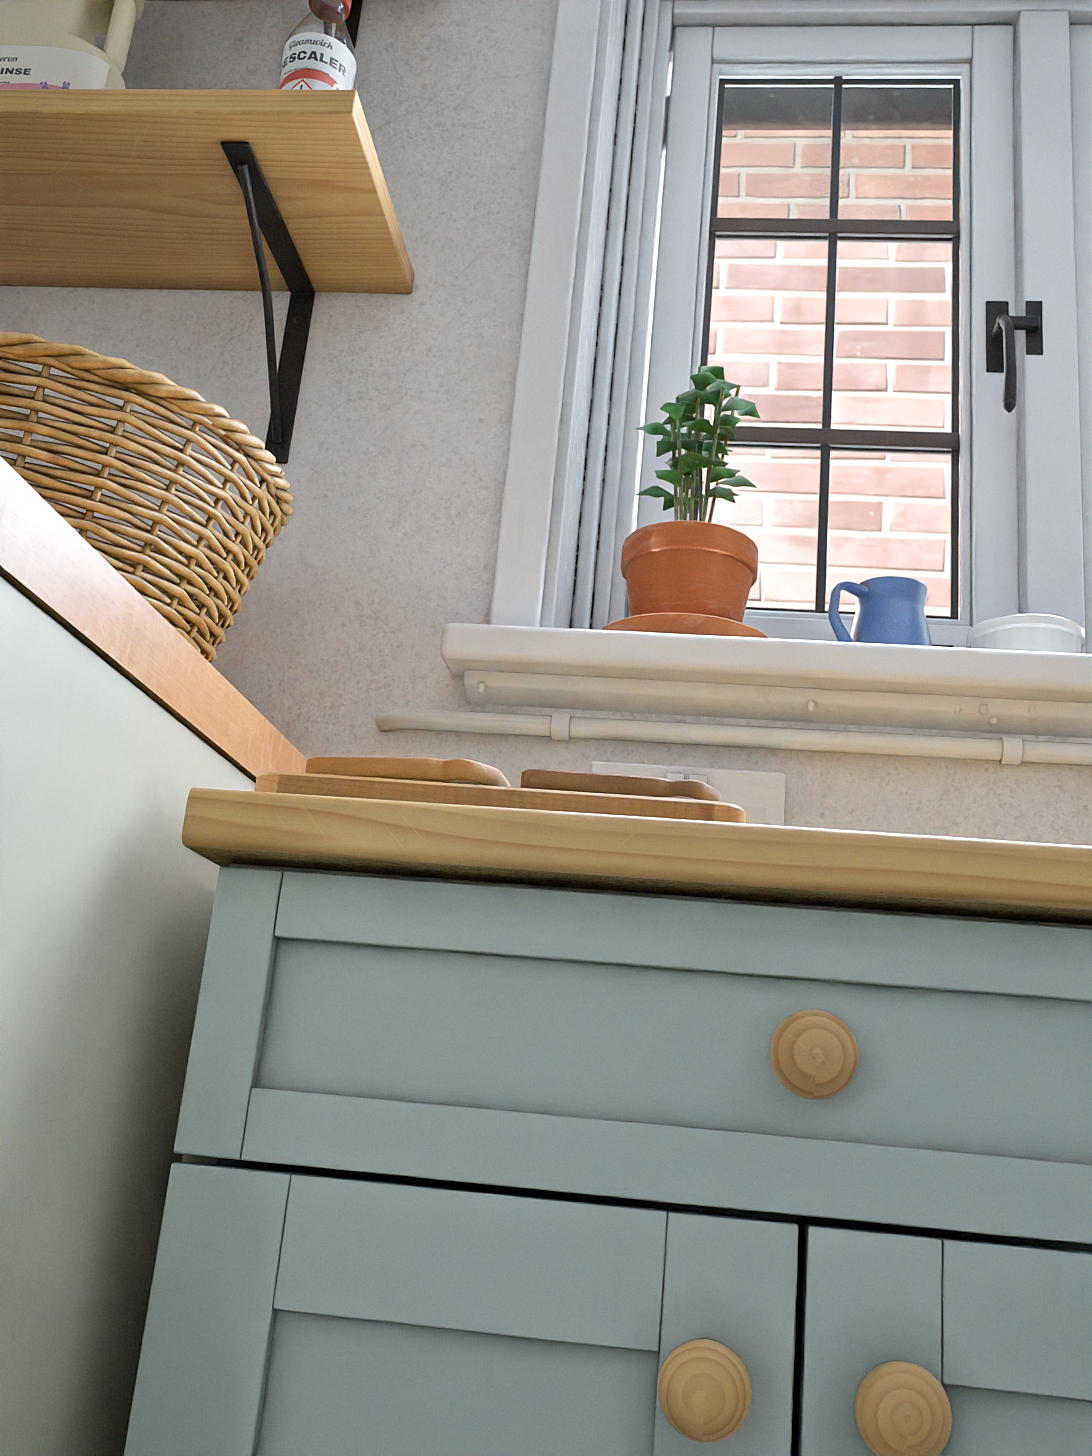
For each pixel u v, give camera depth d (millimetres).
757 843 621
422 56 1252
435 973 650
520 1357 596
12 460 789
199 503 854
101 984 623
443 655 1018
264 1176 622
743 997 633
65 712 573
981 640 1055
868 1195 595
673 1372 552
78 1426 626
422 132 1226
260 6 1289
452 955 652
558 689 1034
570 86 1209
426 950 654
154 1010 686
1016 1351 571
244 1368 598
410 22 1265
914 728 1017
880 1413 538
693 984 637
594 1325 590
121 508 816
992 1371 570
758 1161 603
